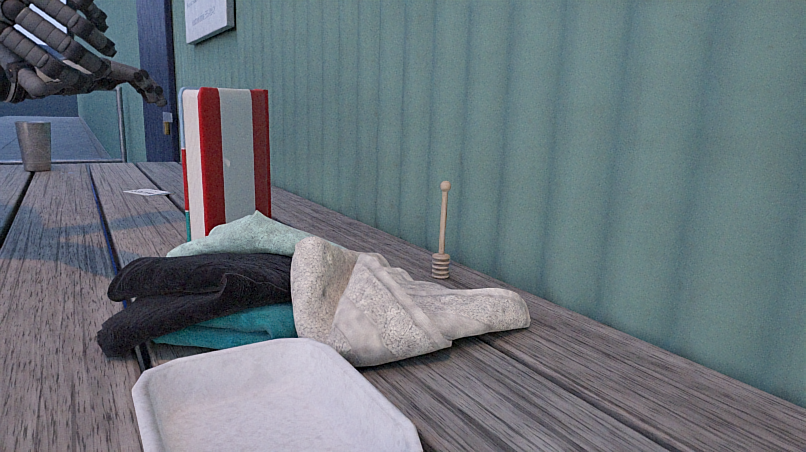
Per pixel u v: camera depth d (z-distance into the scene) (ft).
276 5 4.031
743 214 1.326
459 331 1.368
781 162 1.263
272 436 0.992
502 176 2.052
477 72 2.105
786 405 1.174
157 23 8.249
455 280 1.969
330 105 3.351
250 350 1.146
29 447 0.949
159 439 0.828
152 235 2.486
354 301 1.296
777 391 1.270
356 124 3.127
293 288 1.341
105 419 1.039
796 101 1.224
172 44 7.763
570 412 1.118
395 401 1.139
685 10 1.417
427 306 1.421
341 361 1.100
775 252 1.281
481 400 1.153
